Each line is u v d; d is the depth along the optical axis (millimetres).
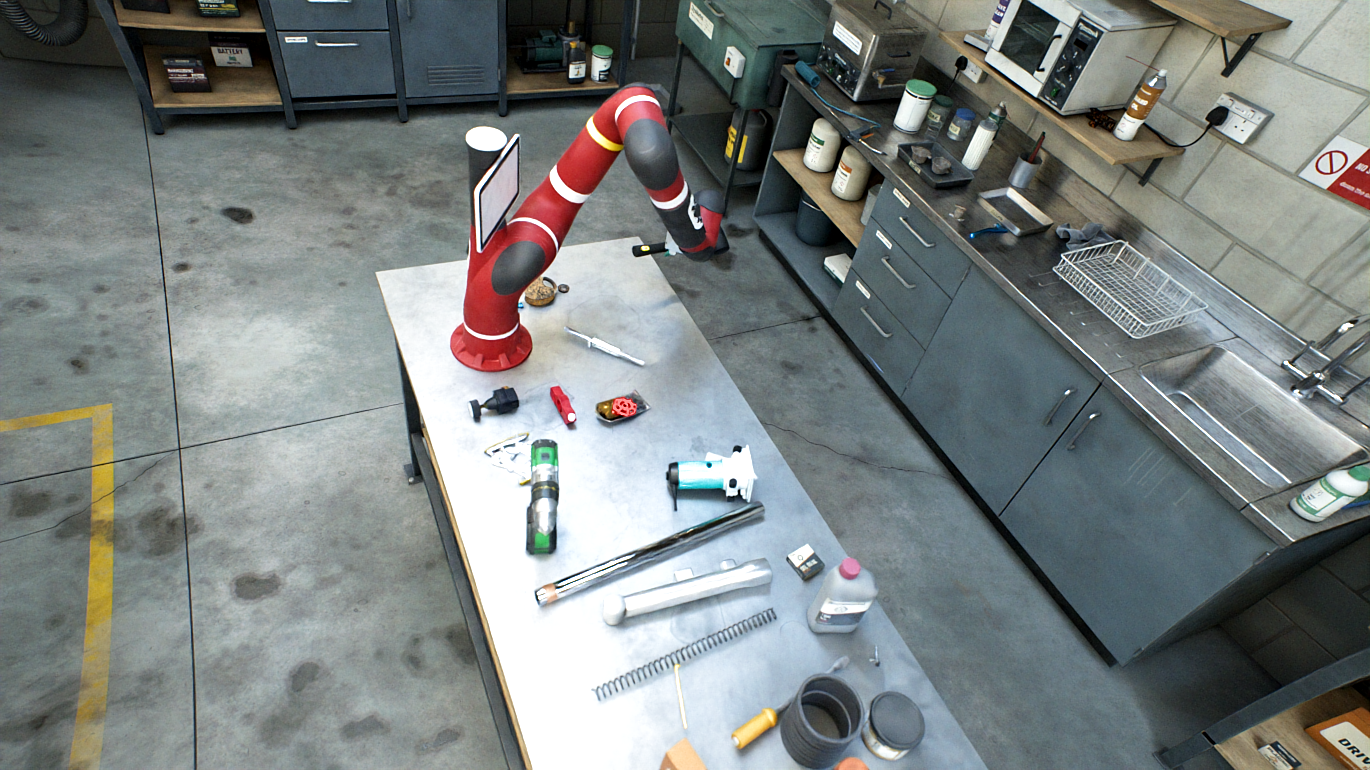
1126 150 2640
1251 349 2624
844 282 3518
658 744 1497
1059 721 2602
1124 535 2519
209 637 2349
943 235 2935
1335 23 2359
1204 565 2312
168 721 2193
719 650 1644
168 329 3115
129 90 4136
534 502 1568
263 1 3722
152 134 3927
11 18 3617
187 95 3938
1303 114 2435
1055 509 2737
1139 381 2420
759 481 1965
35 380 2866
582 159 1870
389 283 2236
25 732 2158
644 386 2124
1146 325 2477
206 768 2131
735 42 3759
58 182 3579
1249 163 2564
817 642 1693
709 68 4020
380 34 4017
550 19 4981
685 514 1860
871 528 3004
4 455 2659
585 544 1762
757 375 3477
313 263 3499
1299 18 2417
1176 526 2359
